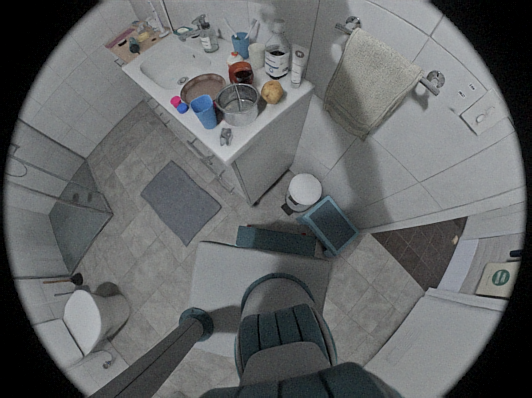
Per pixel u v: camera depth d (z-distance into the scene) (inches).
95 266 49.61
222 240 51.52
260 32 20.99
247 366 4.56
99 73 41.60
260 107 22.24
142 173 56.96
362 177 31.94
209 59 25.55
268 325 7.56
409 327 39.74
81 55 31.37
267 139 25.44
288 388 2.41
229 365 42.92
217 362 43.13
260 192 45.52
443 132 13.88
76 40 26.16
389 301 46.04
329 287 47.93
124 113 62.66
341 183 39.38
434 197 20.78
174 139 59.62
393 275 47.85
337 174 37.90
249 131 21.40
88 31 27.18
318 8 13.09
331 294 47.45
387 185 27.91
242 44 21.70
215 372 42.26
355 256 49.67
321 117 28.17
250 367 4.38
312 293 15.10
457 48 6.94
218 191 54.82
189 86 23.11
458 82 9.05
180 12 25.54
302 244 39.29
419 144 17.65
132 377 5.24
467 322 23.72
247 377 3.99
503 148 8.46
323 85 22.44
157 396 38.45
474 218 46.63
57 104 35.16
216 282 15.47
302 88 23.00
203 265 15.82
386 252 49.57
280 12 16.13
